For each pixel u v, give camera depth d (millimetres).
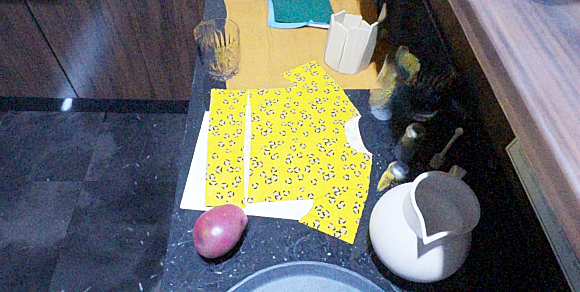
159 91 1745
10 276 1369
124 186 1618
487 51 282
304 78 823
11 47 1507
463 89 731
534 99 241
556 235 501
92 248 1452
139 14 1408
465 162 716
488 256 615
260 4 977
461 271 597
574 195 204
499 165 628
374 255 601
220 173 662
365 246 609
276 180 666
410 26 972
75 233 1481
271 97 784
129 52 1552
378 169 700
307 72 835
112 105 1807
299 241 605
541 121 230
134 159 1702
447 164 719
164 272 561
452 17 795
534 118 234
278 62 851
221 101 762
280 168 681
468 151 707
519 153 573
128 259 1437
